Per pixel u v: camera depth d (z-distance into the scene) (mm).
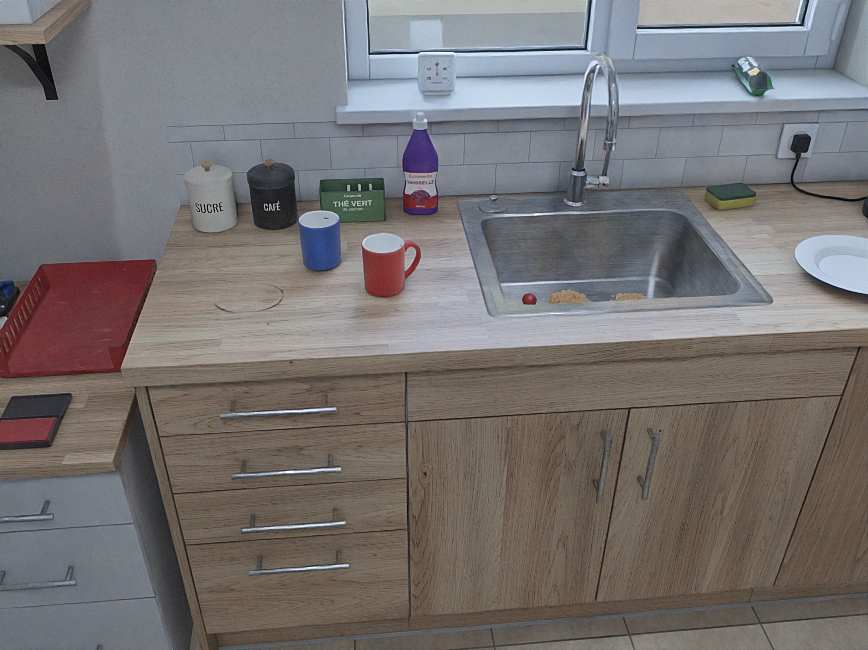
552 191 1917
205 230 1732
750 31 1917
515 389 1493
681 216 1824
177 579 1846
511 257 1862
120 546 1567
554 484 1639
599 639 1955
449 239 1716
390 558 1711
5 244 1860
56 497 1482
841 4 1897
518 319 1462
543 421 1543
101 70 1671
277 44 1678
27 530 1524
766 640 1954
